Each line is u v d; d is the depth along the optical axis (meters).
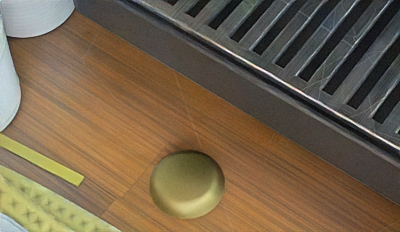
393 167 0.326
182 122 0.394
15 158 0.389
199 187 0.368
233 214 0.368
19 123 0.399
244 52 0.351
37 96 0.406
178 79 0.407
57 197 0.361
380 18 0.393
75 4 0.402
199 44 0.359
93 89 0.406
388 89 0.337
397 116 0.330
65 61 0.416
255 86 0.349
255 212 0.368
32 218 0.347
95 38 0.423
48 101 0.404
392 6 0.396
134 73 0.410
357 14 0.395
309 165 0.378
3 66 0.372
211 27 0.396
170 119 0.395
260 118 0.365
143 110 0.399
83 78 0.410
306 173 0.376
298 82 0.341
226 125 0.392
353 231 0.360
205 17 0.361
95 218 0.355
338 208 0.366
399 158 0.354
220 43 0.354
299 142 0.358
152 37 0.375
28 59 0.418
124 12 0.376
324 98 0.337
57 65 0.415
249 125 0.391
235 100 0.368
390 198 0.343
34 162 0.386
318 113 0.337
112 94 0.404
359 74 0.341
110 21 0.390
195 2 0.368
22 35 0.421
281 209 0.368
